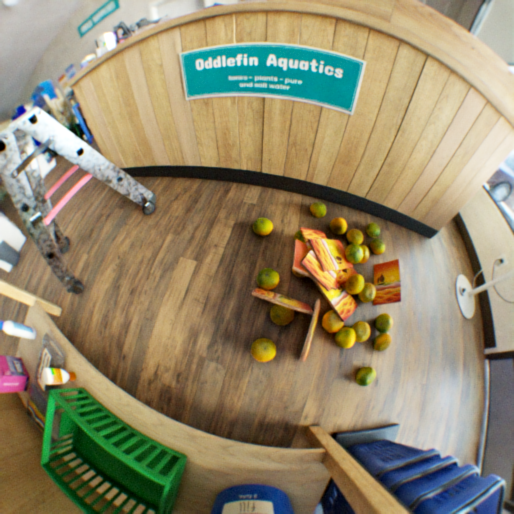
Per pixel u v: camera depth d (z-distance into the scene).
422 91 0.231
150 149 0.807
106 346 0.510
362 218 0.849
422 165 0.480
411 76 0.212
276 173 0.830
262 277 0.624
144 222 0.824
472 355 0.381
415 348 0.502
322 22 0.177
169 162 0.889
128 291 0.643
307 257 0.581
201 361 0.532
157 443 0.218
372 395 0.434
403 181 0.602
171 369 0.506
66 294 0.597
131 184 0.677
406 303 0.615
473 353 0.384
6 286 0.214
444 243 0.794
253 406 0.453
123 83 0.406
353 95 0.383
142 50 0.277
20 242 0.737
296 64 0.344
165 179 0.993
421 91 0.234
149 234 0.786
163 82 0.443
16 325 0.209
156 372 0.493
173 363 0.519
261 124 0.616
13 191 0.171
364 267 0.710
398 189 0.652
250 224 0.810
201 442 0.248
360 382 0.439
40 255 0.712
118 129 0.664
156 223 0.818
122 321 0.576
